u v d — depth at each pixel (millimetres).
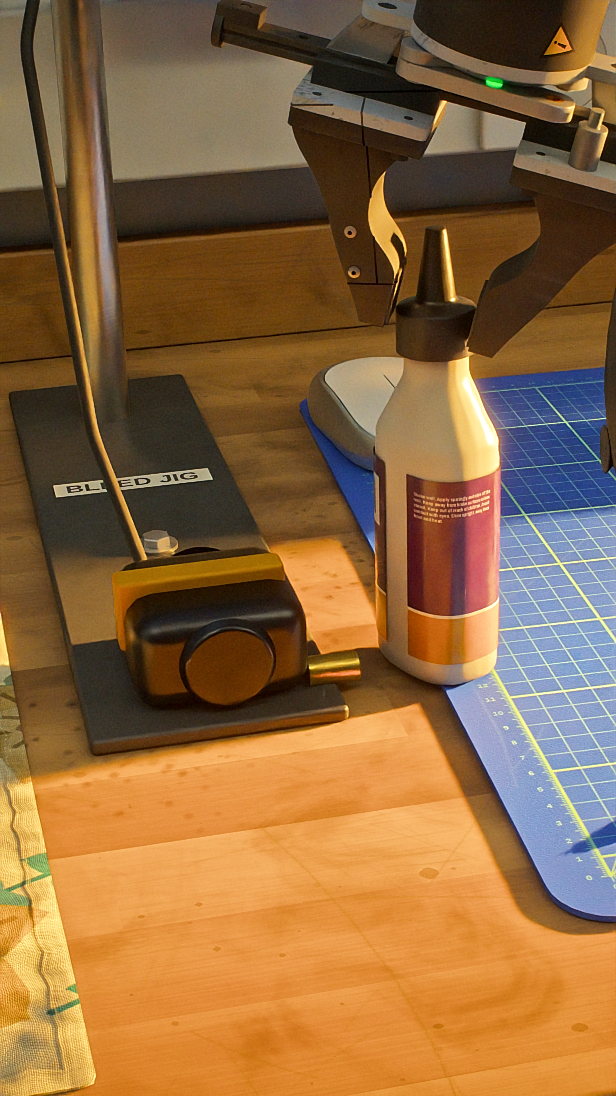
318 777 610
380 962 520
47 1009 504
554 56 537
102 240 860
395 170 1026
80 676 665
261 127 945
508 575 737
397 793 600
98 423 896
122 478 831
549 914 538
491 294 593
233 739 634
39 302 989
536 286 587
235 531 776
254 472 849
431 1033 492
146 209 1004
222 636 624
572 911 536
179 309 1008
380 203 604
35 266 981
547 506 797
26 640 705
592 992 505
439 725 638
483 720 635
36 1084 477
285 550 771
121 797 602
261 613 633
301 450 872
